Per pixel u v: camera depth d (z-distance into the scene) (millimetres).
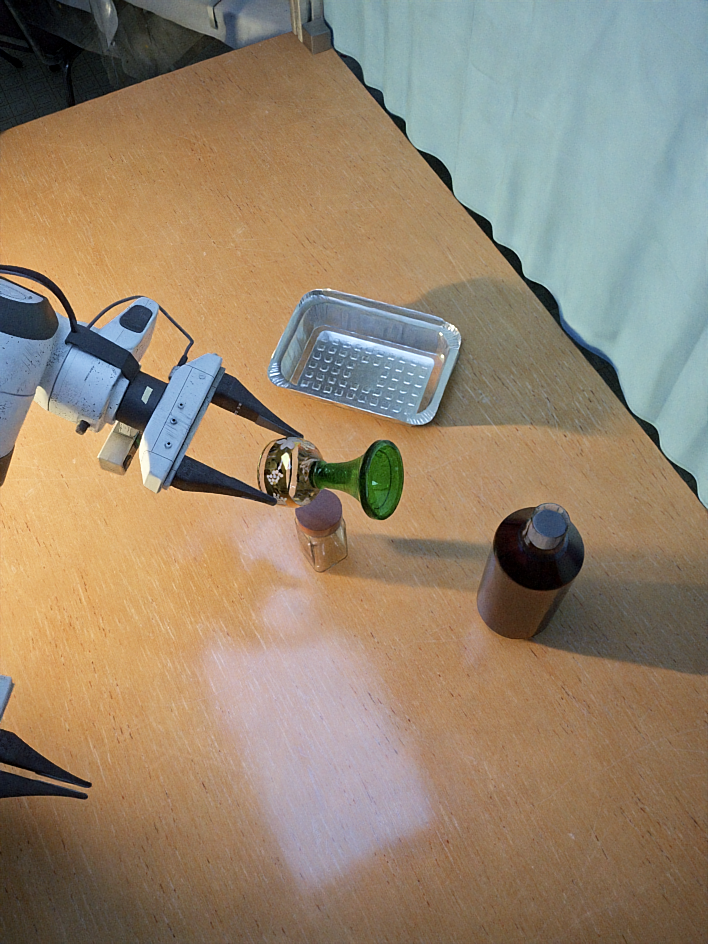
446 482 1032
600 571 973
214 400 805
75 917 812
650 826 842
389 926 804
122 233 1237
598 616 948
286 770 875
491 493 1024
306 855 836
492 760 876
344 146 1316
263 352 1129
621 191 903
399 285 1180
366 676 921
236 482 770
